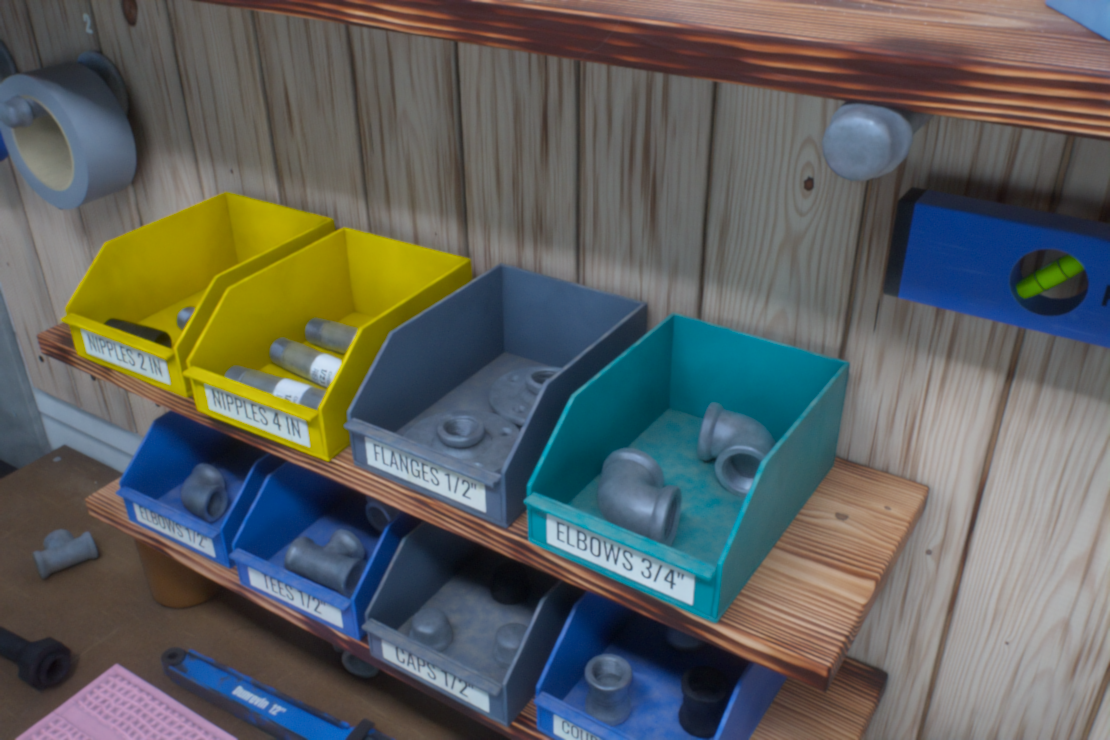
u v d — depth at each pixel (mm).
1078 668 633
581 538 561
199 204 836
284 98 793
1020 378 573
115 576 1092
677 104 613
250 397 658
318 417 643
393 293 793
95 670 981
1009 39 370
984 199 541
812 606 543
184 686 957
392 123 743
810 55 374
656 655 724
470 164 720
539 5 428
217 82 826
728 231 632
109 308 788
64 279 1094
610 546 551
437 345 692
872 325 607
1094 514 584
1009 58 348
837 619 535
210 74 827
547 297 721
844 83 372
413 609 758
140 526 857
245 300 719
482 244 747
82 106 848
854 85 370
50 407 1290
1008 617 644
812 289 618
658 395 679
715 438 626
